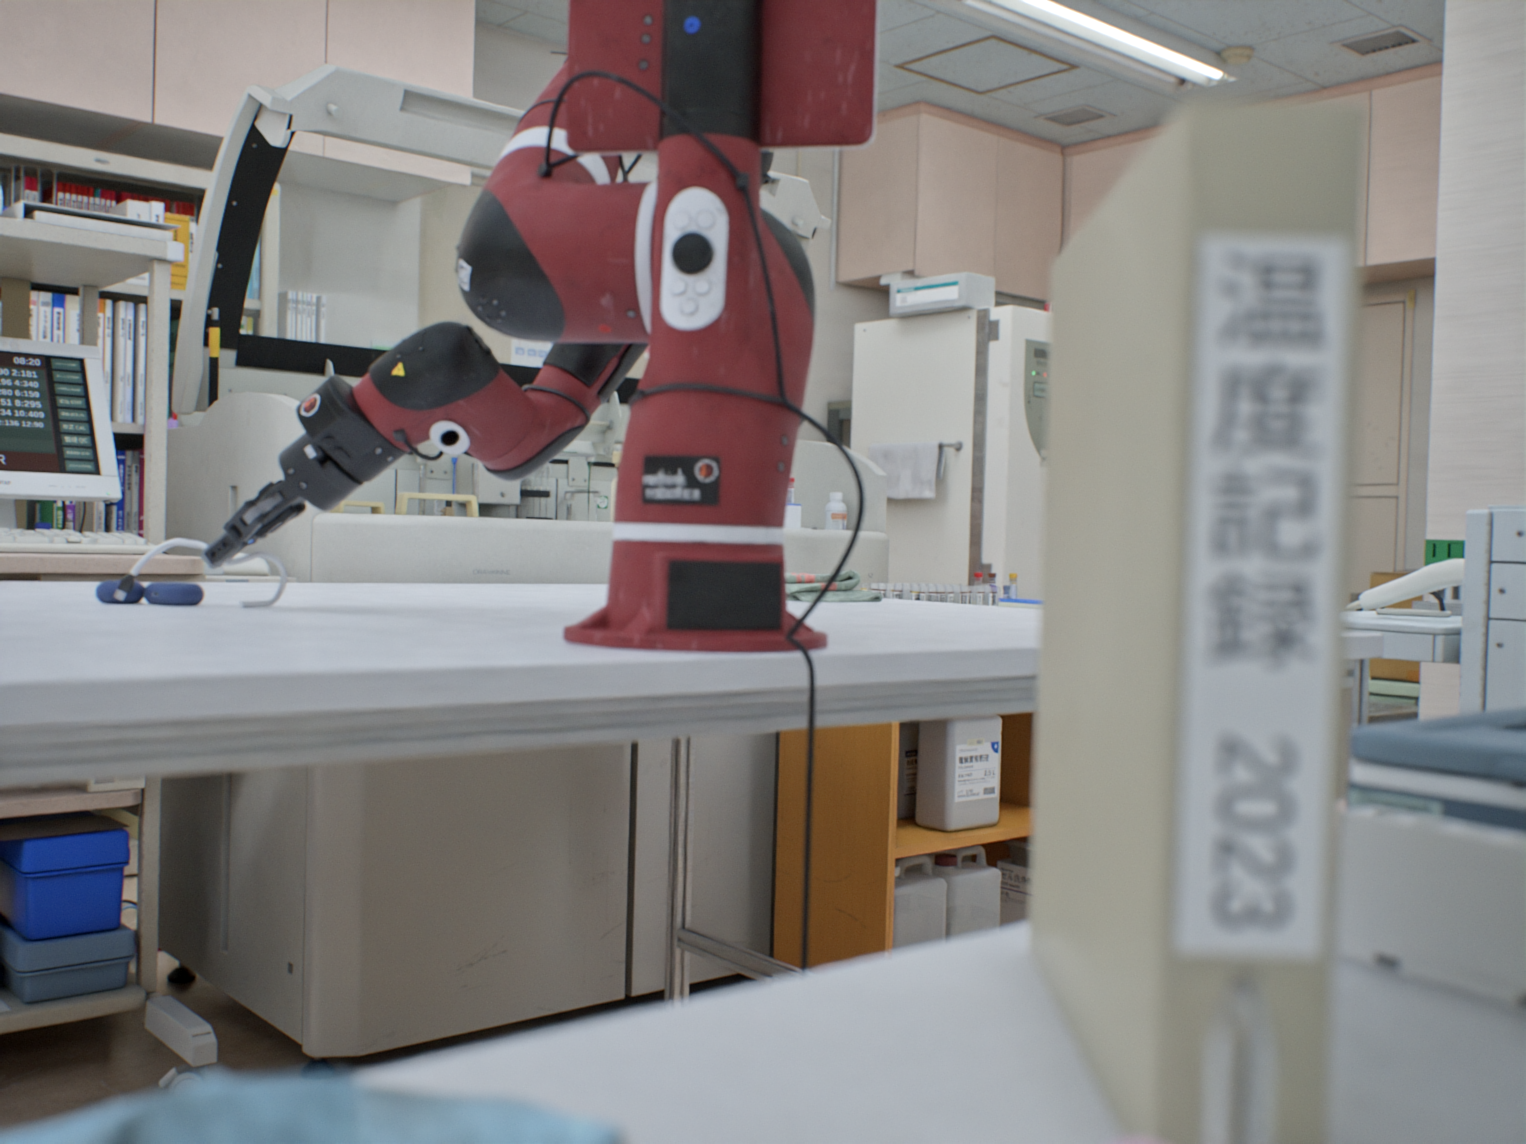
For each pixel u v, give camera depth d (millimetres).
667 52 1147
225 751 844
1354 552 5495
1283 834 413
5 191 3829
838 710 1136
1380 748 782
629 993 2717
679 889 2586
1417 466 5319
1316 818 412
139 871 2473
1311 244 409
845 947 2661
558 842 2596
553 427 1523
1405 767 825
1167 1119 416
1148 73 4894
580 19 1205
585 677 979
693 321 1121
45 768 784
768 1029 548
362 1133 426
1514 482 3537
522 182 1265
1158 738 423
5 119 3722
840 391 5807
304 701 861
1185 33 4638
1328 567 411
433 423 1438
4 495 2376
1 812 2287
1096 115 5547
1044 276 5907
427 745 921
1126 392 482
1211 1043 415
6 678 770
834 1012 570
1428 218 4848
